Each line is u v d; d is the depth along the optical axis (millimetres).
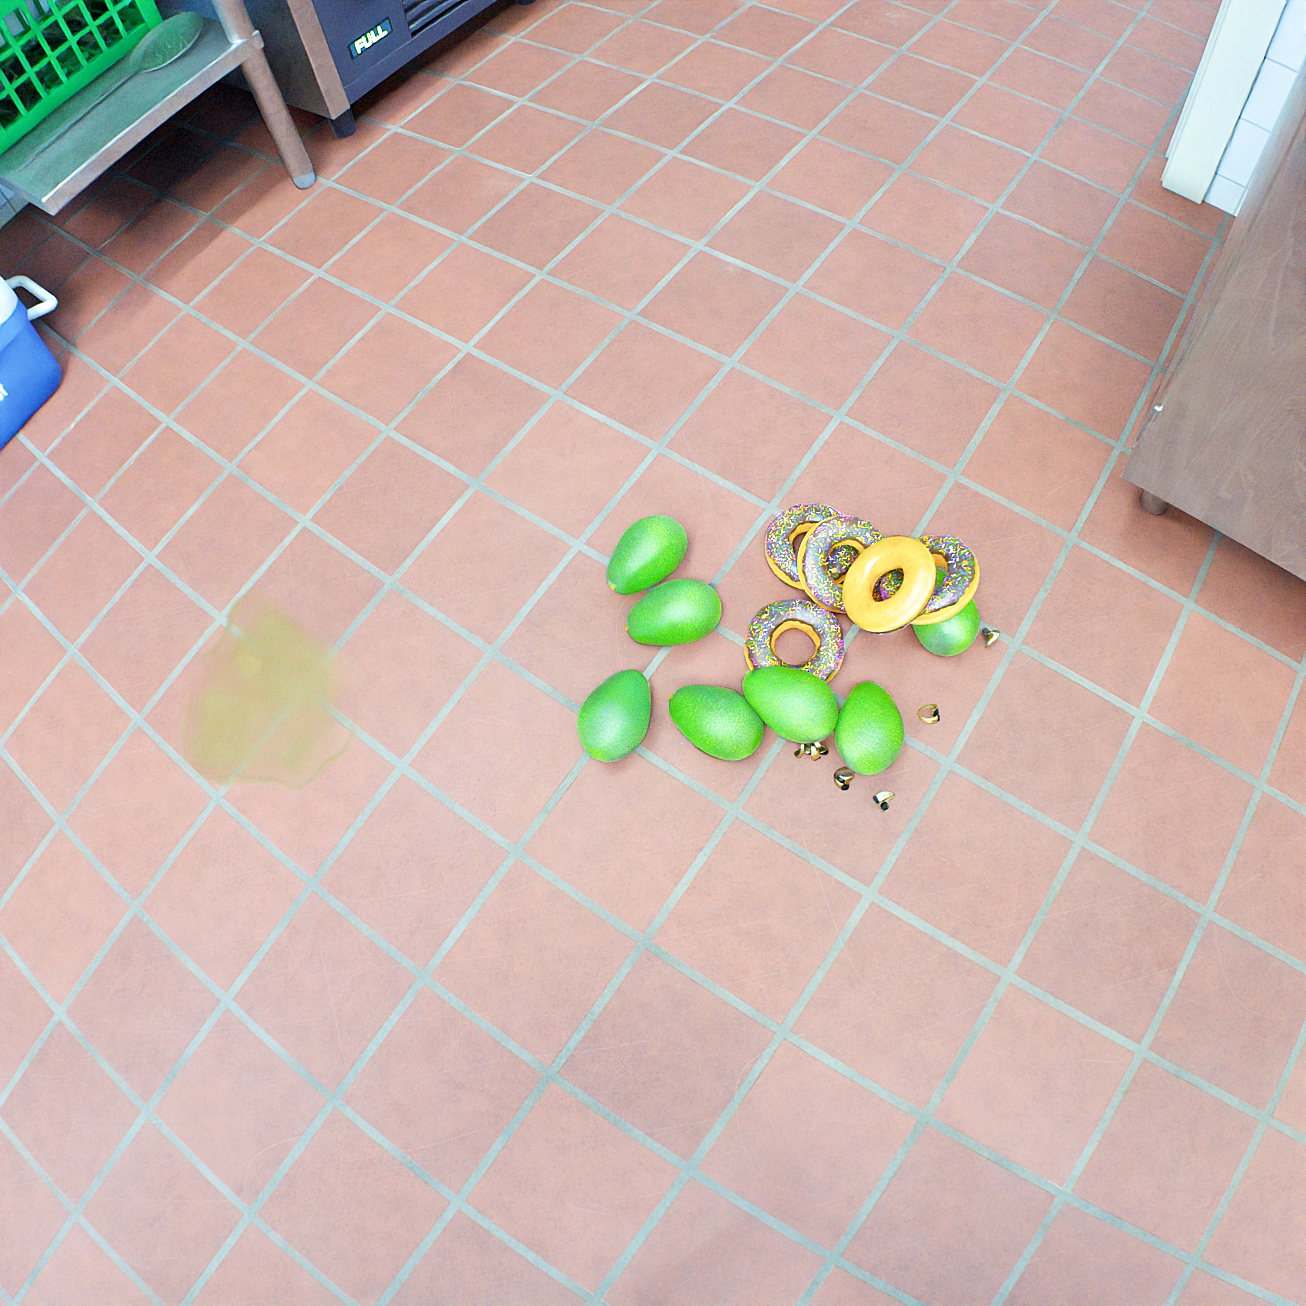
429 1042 836
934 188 1335
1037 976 851
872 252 1273
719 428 1142
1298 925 855
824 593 986
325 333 1240
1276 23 1017
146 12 1122
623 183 1353
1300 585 1028
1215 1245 718
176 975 859
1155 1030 820
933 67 1486
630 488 1107
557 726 979
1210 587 1030
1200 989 834
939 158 1368
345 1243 744
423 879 909
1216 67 1125
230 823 935
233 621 1043
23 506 1133
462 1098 812
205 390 1205
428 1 1355
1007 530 1070
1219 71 1127
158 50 1131
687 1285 732
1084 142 1392
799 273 1256
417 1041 836
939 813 928
